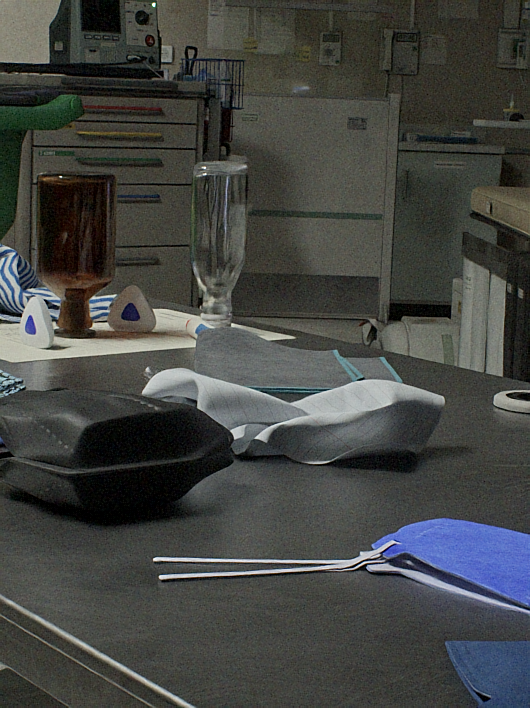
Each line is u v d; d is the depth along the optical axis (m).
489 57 8.161
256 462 0.925
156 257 5.377
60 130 5.148
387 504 0.840
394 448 0.926
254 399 0.935
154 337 1.387
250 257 6.570
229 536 0.766
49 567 0.704
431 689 0.575
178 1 8.000
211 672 0.583
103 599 0.663
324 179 6.539
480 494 0.869
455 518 0.816
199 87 5.407
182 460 0.804
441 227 7.824
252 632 0.629
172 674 0.580
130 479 0.796
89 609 0.649
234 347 1.264
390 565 0.720
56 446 0.786
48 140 5.130
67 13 5.249
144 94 5.300
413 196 7.788
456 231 7.832
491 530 0.775
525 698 0.546
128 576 0.696
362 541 0.767
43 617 0.637
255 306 6.604
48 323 1.294
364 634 0.632
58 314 1.482
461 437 1.018
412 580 0.706
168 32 8.021
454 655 0.599
